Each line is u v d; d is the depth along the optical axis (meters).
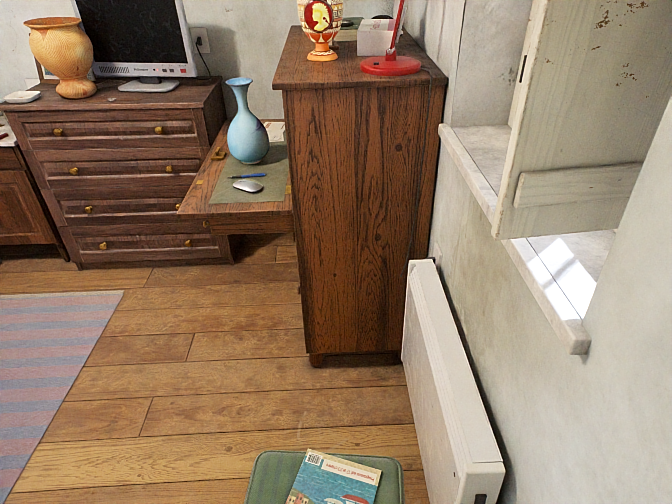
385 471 1.174
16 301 2.249
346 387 1.789
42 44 1.826
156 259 2.400
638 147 0.534
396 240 1.498
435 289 1.252
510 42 1.103
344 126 1.275
